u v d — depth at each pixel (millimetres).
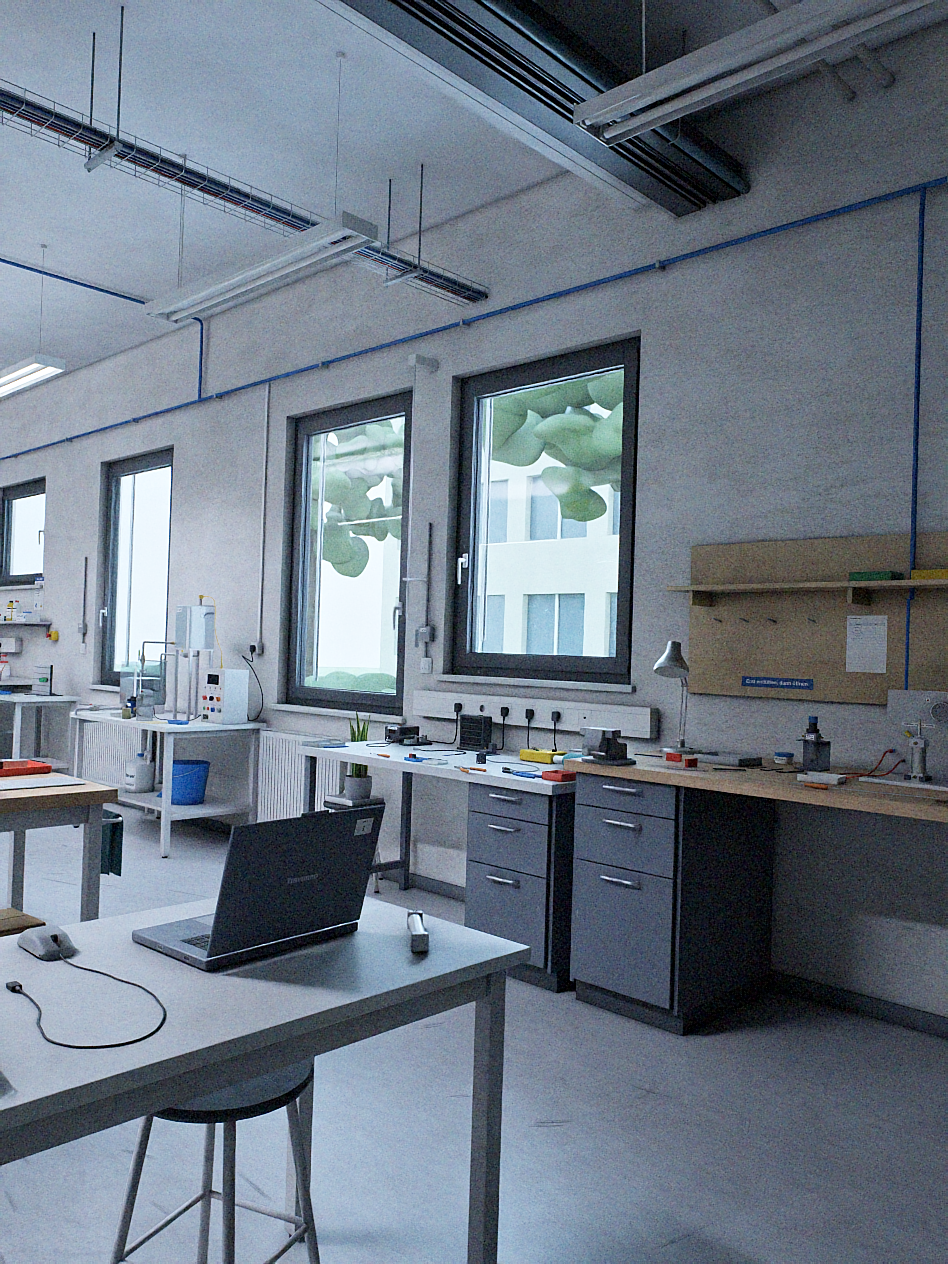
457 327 5140
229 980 1523
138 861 5630
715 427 4055
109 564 7949
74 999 1422
